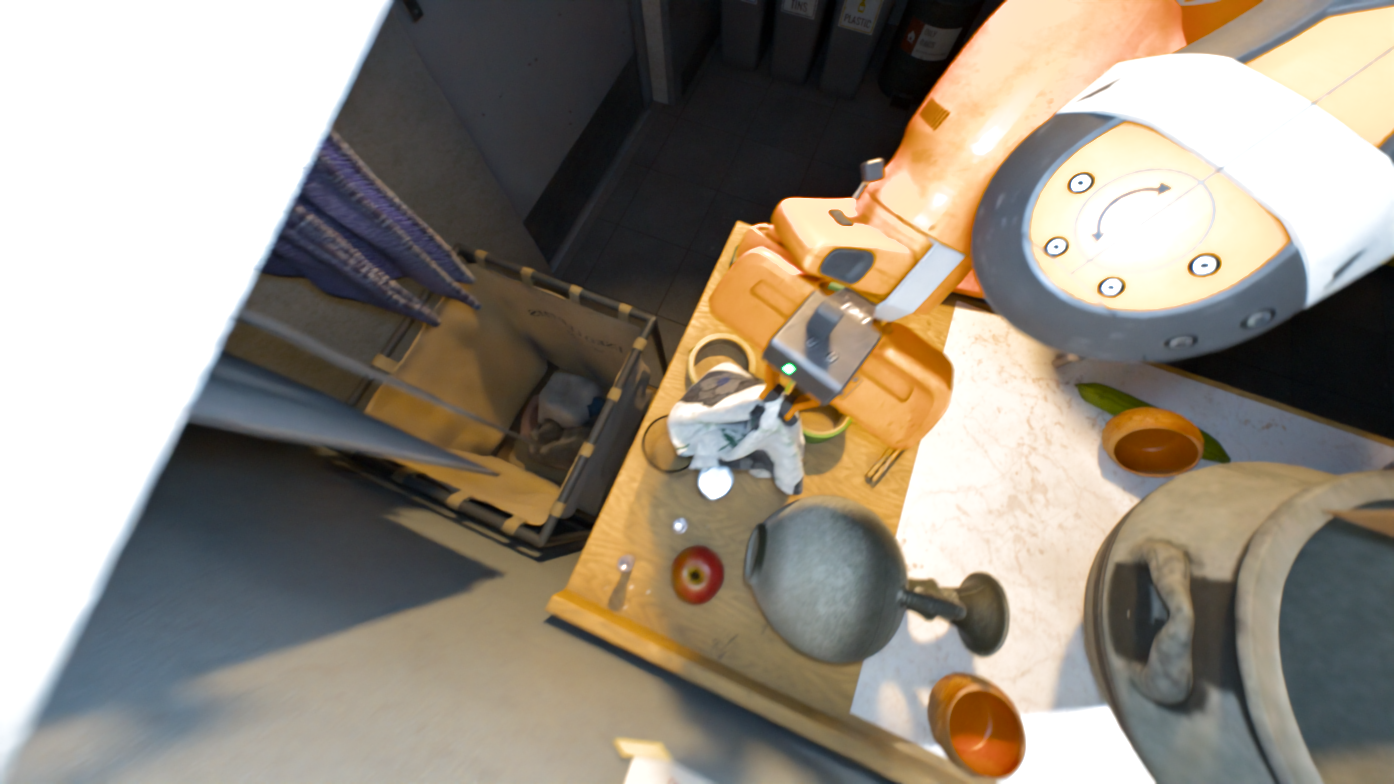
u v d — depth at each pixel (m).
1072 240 0.154
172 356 0.137
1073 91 0.215
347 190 0.365
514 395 1.298
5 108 0.095
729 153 1.875
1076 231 0.153
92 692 0.199
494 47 1.088
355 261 0.400
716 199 1.798
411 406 0.940
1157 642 0.322
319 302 0.797
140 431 0.137
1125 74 0.153
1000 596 0.452
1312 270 0.130
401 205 0.427
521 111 1.255
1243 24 0.133
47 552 0.127
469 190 1.029
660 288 1.667
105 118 0.108
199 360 0.144
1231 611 0.321
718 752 0.382
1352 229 0.125
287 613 0.316
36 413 0.115
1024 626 0.526
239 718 0.218
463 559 0.595
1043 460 0.589
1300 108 0.124
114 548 0.141
